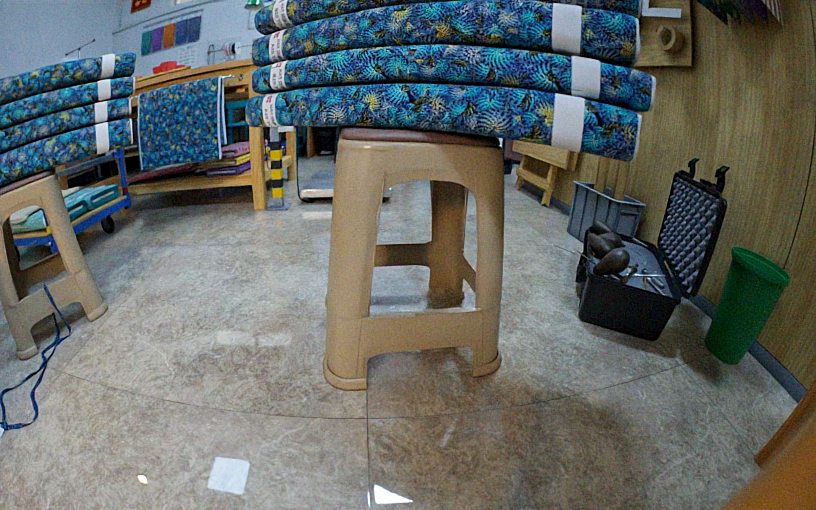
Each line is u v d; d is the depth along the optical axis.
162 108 1.219
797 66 0.300
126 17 2.522
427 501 0.389
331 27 0.477
